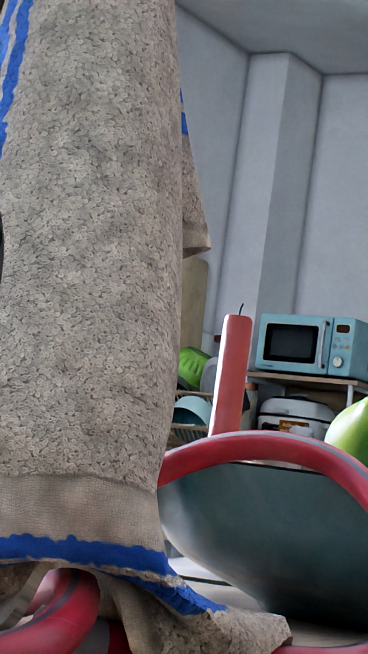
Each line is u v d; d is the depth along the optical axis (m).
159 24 0.529
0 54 0.534
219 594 0.862
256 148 6.007
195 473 0.727
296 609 0.761
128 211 0.486
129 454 0.435
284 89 5.983
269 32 5.784
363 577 0.697
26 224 0.484
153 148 0.504
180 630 0.445
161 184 0.502
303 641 0.660
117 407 0.444
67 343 0.456
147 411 0.449
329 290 6.073
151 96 0.513
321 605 0.738
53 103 0.504
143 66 0.515
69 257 0.473
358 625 0.748
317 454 0.673
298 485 0.688
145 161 0.499
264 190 5.950
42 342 0.458
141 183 0.494
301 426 5.501
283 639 0.483
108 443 0.436
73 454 0.433
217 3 5.521
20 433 0.442
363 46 5.798
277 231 5.991
